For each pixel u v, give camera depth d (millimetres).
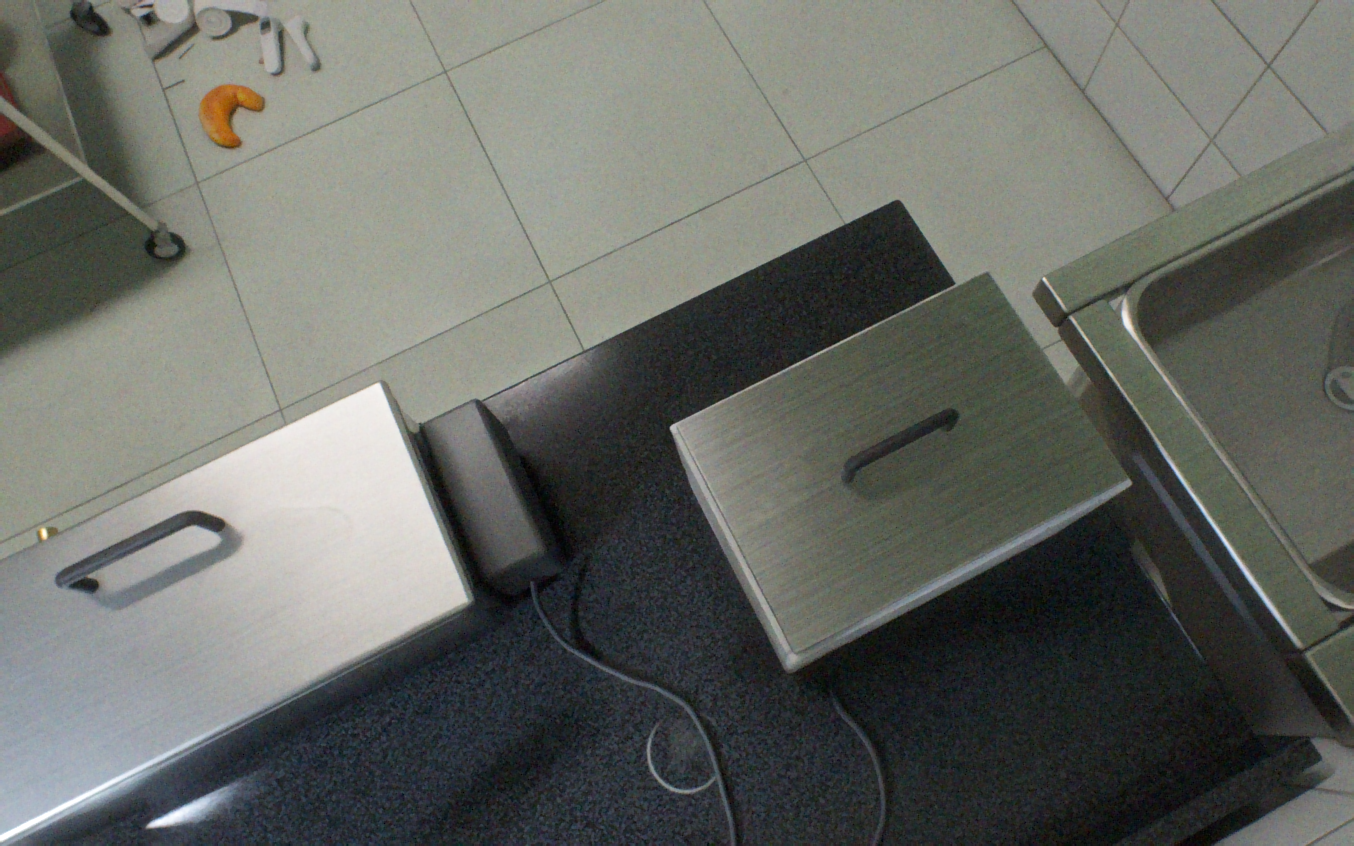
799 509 631
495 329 1855
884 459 638
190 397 1850
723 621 803
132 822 781
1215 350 1068
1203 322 1078
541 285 1880
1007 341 659
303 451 695
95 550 681
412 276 1904
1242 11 1470
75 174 1670
